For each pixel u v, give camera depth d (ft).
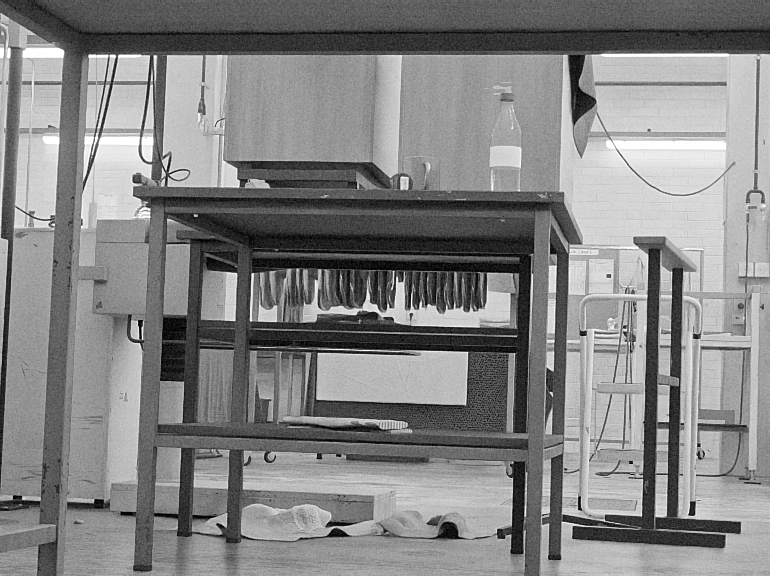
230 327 13.616
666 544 14.522
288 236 13.155
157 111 36.770
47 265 16.711
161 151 36.633
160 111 36.722
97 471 16.448
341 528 14.164
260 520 14.154
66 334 7.499
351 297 27.768
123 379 16.887
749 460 28.597
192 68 34.265
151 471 10.807
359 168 12.484
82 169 7.629
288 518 14.250
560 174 11.641
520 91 11.700
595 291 45.418
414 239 13.033
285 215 10.845
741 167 32.151
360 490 15.942
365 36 7.372
